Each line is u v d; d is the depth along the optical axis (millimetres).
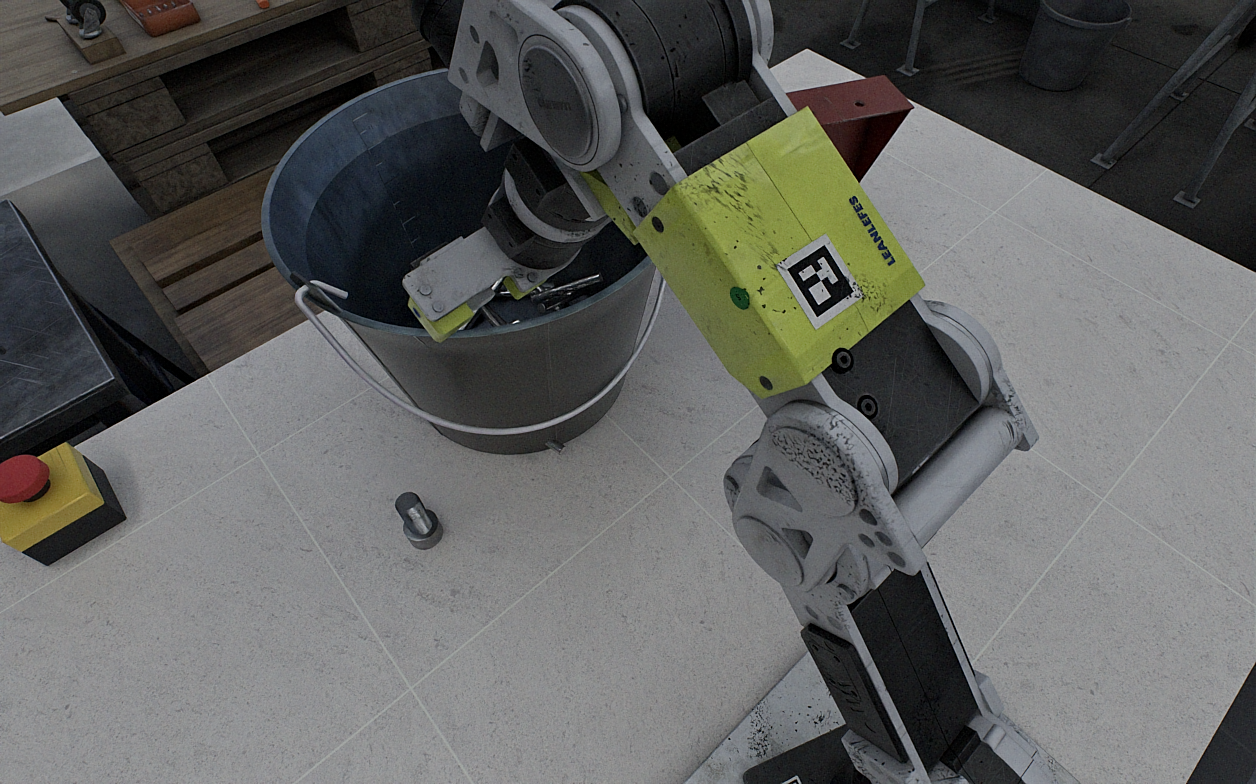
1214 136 2279
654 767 500
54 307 785
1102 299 765
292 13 1347
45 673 541
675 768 500
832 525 242
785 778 477
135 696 531
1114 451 652
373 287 644
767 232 222
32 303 789
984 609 565
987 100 2410
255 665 544
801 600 326
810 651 343
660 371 711
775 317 217
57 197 2138
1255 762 502
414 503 554
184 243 1292
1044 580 579
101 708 526
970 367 238
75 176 2199
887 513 217
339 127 580
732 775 486
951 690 343
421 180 657
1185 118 2339
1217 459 646
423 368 503
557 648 550
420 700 528
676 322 750
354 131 592
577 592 576
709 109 231
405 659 546
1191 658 542
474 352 471
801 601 326
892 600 318
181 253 1276
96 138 1592
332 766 502
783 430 230
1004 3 2755
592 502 625
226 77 1501
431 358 484
